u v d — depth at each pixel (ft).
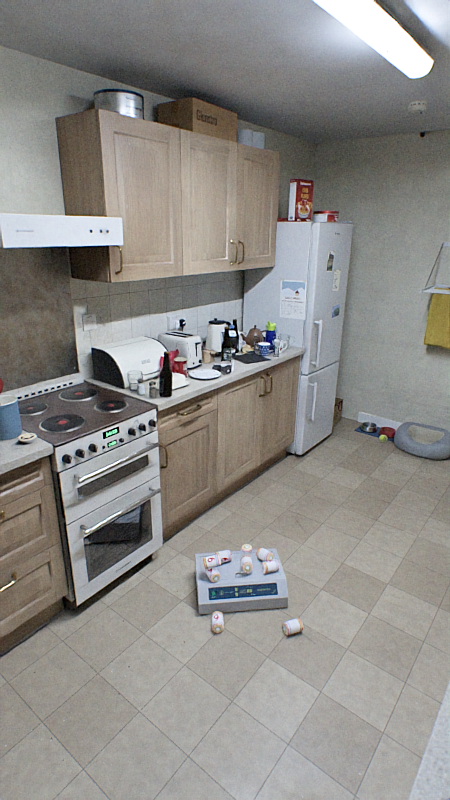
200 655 6.367
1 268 6.757
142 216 7.293
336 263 10.823
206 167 8.162
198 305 10.413
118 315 8.679
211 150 8.159
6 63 6.202
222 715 5.585
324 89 7.827
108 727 5.436
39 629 6.748
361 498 10.143
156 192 7.405
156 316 9.462
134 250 7.322
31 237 5.556
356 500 10.065
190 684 5.960
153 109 8.240
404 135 11.334
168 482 8.063
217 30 5.549
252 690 5.892
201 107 7.880
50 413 6.857
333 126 10.611
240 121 10.116
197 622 6.900
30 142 6.686
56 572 6.494
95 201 6.825
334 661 6.301
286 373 10.531
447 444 11.715
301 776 4.971
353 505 9.881
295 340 10.915
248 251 9.709
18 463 5.505
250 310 11.489
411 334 12.539
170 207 7.731
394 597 7.414
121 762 5.082
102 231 6.305
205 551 8.420
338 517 9.462
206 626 6.832
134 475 7.137
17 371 7.323
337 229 10.467
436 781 2.308
